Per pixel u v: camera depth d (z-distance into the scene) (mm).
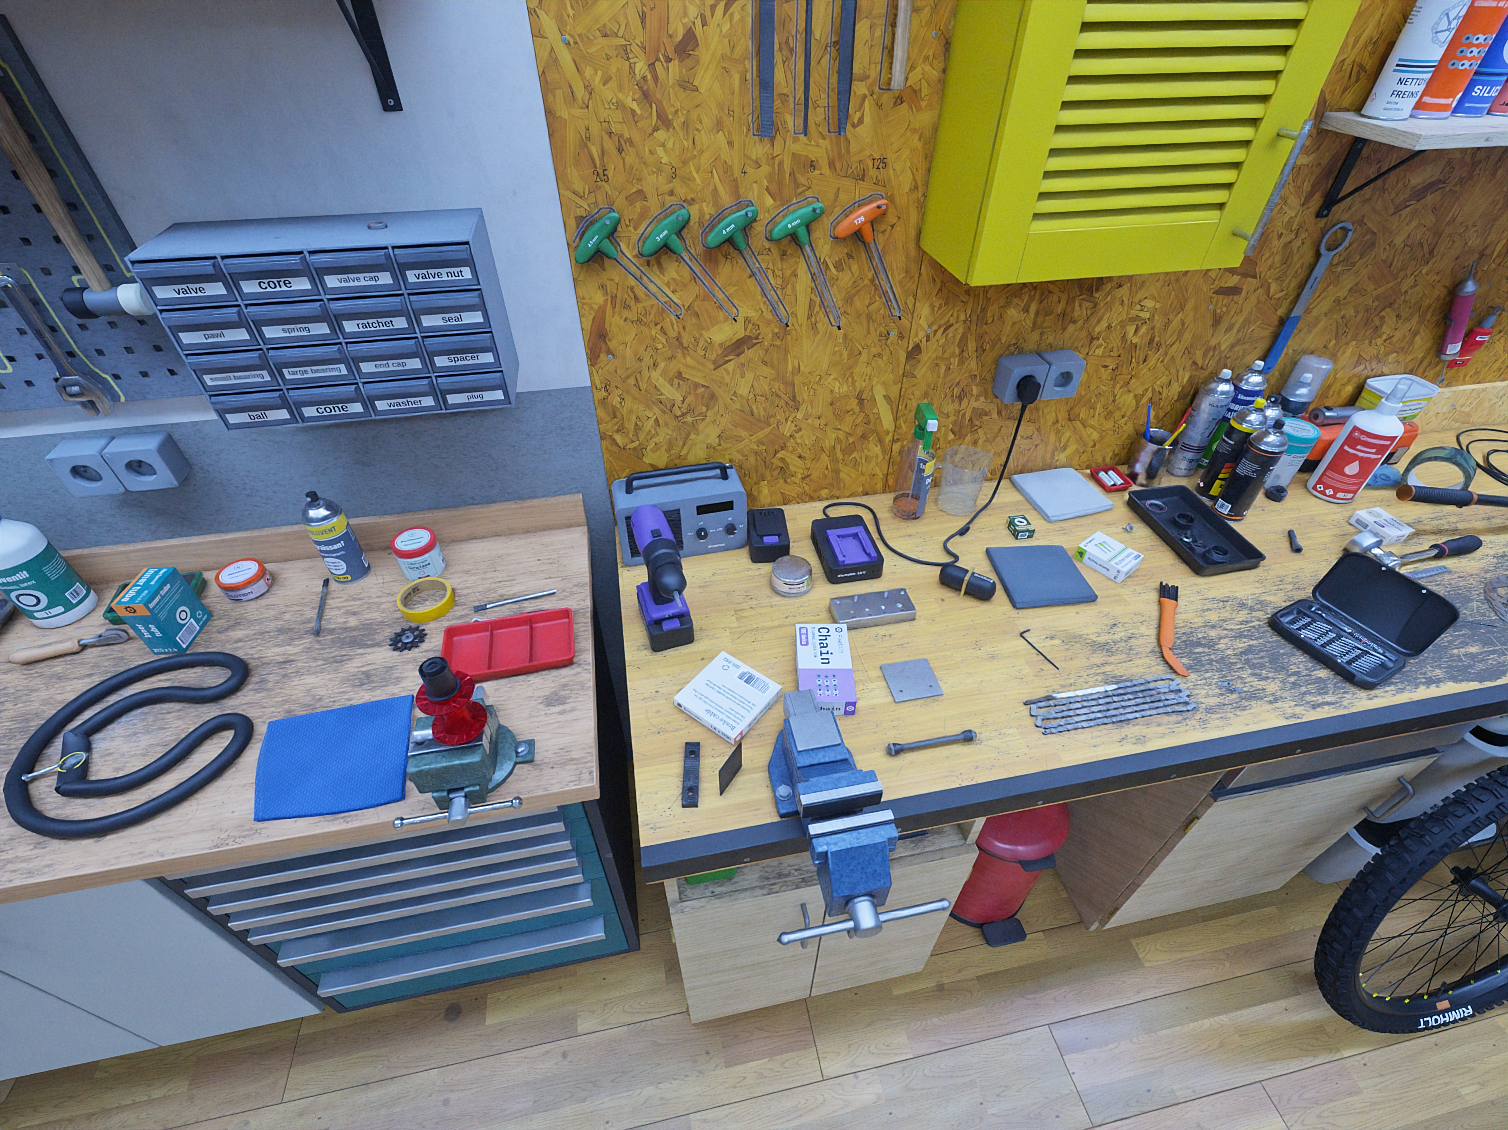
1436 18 994
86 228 898
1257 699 1083
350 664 1103
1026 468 1523
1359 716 1058
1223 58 869
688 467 1244
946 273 1187
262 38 824
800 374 1260
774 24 888
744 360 1219
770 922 1140
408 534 1236
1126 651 1156
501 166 957
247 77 844
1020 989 1525
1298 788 1214
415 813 914
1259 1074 1412
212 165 894
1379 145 1189
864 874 779
